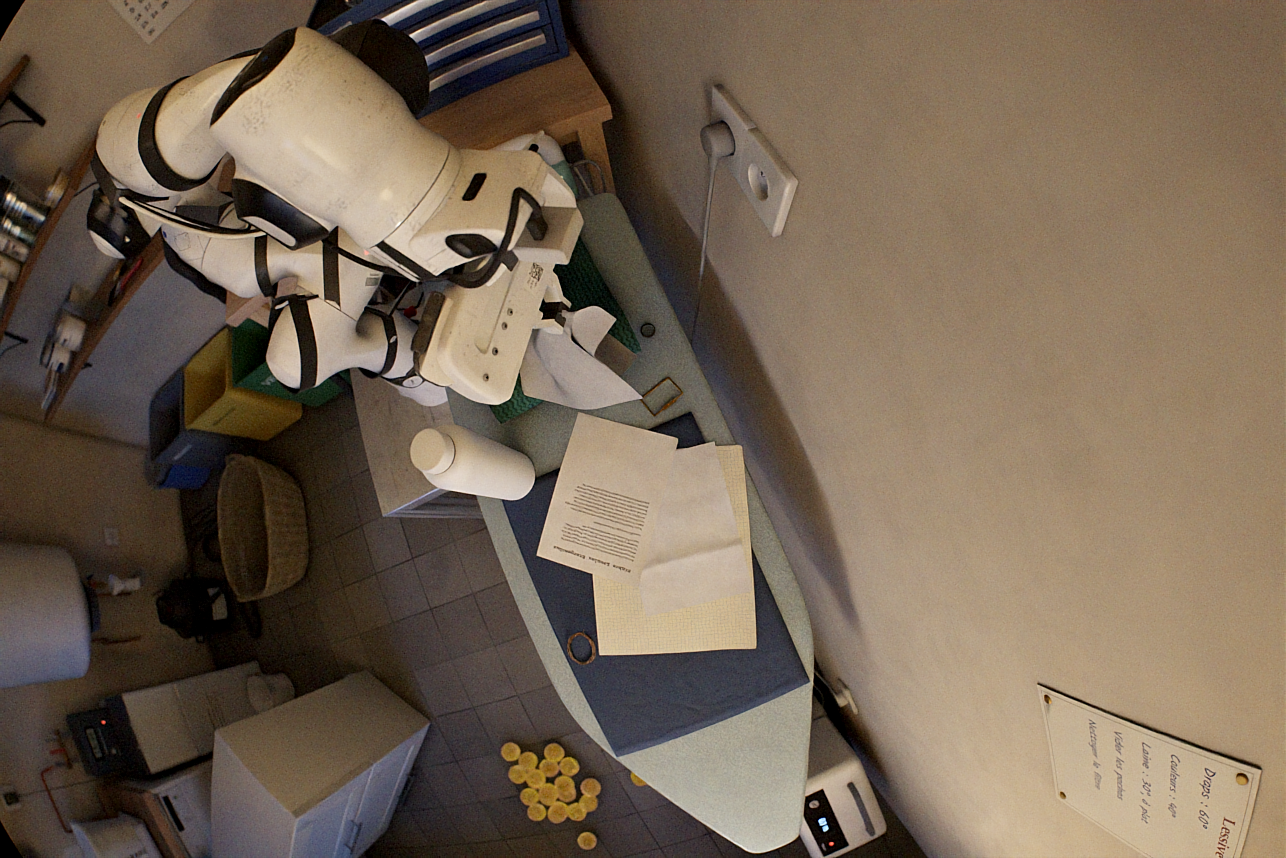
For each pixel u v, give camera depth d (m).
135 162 0.141
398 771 1.154
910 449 0.363
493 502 0.599
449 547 1.439
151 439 1.064
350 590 1.402
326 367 0.490
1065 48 0.090
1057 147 0.122
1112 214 0.113
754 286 0.576
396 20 0.488
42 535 0.521
